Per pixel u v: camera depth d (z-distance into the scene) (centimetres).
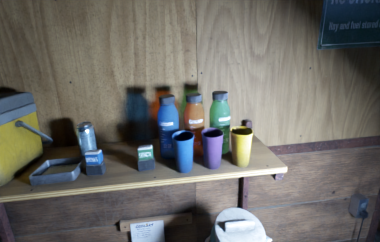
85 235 99.3
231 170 61.5
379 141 100.8
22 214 93.1
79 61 78.1
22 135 66.6
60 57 77.1
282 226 109.9
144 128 87.8
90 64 78.8
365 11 83.2
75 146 84.6
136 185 58.4
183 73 83.1
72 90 80.7
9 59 75.6
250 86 87.3
